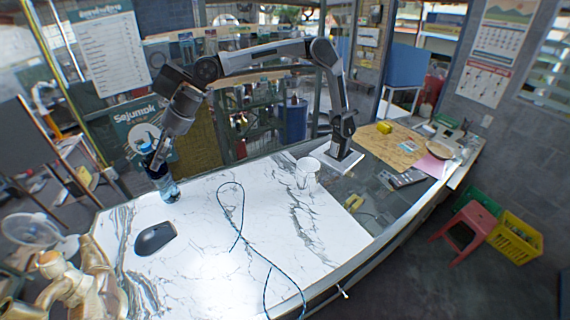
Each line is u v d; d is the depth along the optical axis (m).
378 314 0.905
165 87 0.323
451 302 0.868
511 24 0.782
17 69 2.218
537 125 0.843
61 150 1.056
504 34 0.851
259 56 0.368
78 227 1.290
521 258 0.912
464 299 0.860
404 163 0.658
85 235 0.266
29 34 2.087
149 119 1.239
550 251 0.831
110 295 0.223
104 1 0.695
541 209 0.894
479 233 0.863
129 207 0.476
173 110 0.364
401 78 2.297
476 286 0.907
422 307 0.888
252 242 0.416
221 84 1.393
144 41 0.886
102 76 0.892
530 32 0.700
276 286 0.333
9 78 2.176
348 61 2.463
